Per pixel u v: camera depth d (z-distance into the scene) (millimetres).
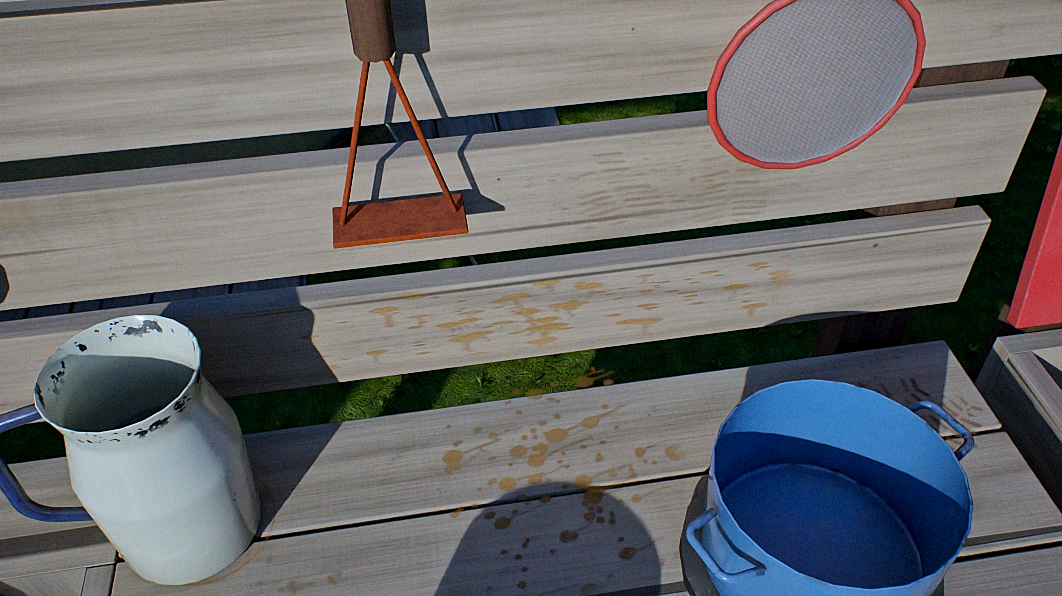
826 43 526
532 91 547
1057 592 606
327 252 604
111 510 547
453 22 509
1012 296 884
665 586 612
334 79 520
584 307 678
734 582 513
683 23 532
